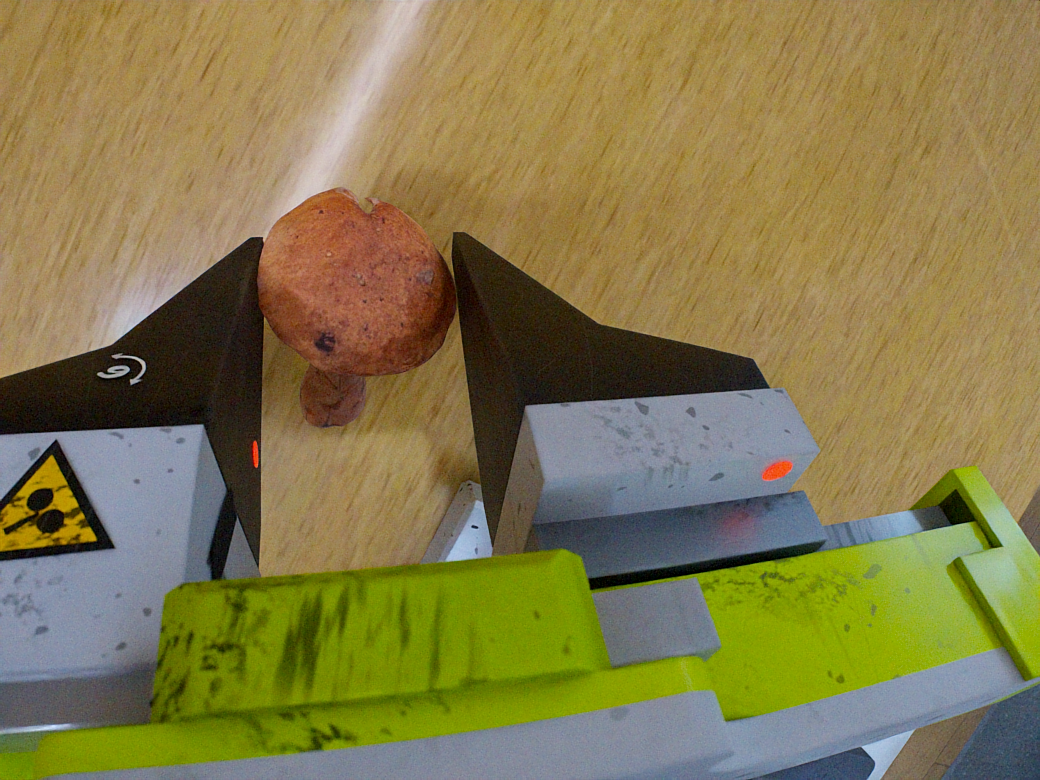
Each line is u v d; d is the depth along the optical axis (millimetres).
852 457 213
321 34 156
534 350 92
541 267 179
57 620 54
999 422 224
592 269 182
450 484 187
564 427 79
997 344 216
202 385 79
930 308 207
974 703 77
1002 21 191
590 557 78
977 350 215
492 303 104
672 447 79
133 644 54
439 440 184
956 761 1464
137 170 154
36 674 52
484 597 50
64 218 153
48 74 145
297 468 178
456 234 130
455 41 163
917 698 70
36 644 53
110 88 149
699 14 173
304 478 178
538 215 176
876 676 72
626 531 81
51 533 60
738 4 174
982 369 217
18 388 75
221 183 159
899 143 193
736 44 177
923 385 213
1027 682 74
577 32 168
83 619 55
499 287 110
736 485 83
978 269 208
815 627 76
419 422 182
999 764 1510
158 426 74
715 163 183
